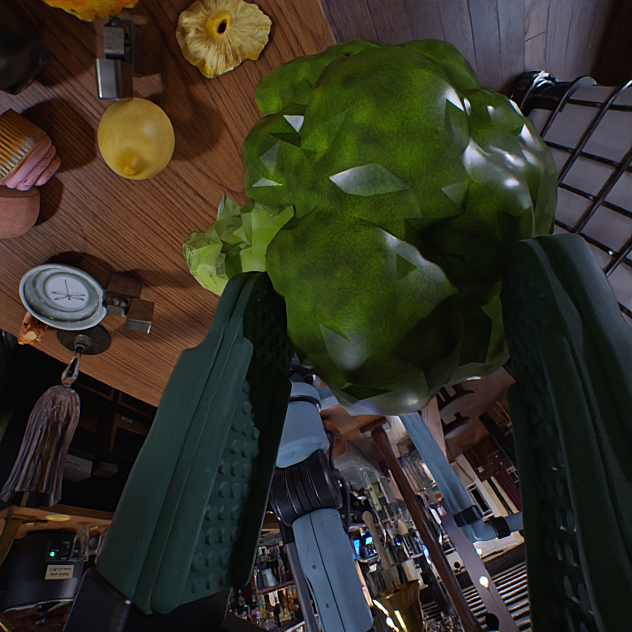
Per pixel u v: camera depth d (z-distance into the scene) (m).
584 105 0.943
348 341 0.055
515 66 1.154
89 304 0.310
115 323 0.349
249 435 0.060
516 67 1.159
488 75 1.167
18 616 0.772
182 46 0.189
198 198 0.279
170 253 0.310
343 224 0.054
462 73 0.062
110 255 0.290
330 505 0.314
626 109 0.811
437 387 0.063
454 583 0.520
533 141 0.062
